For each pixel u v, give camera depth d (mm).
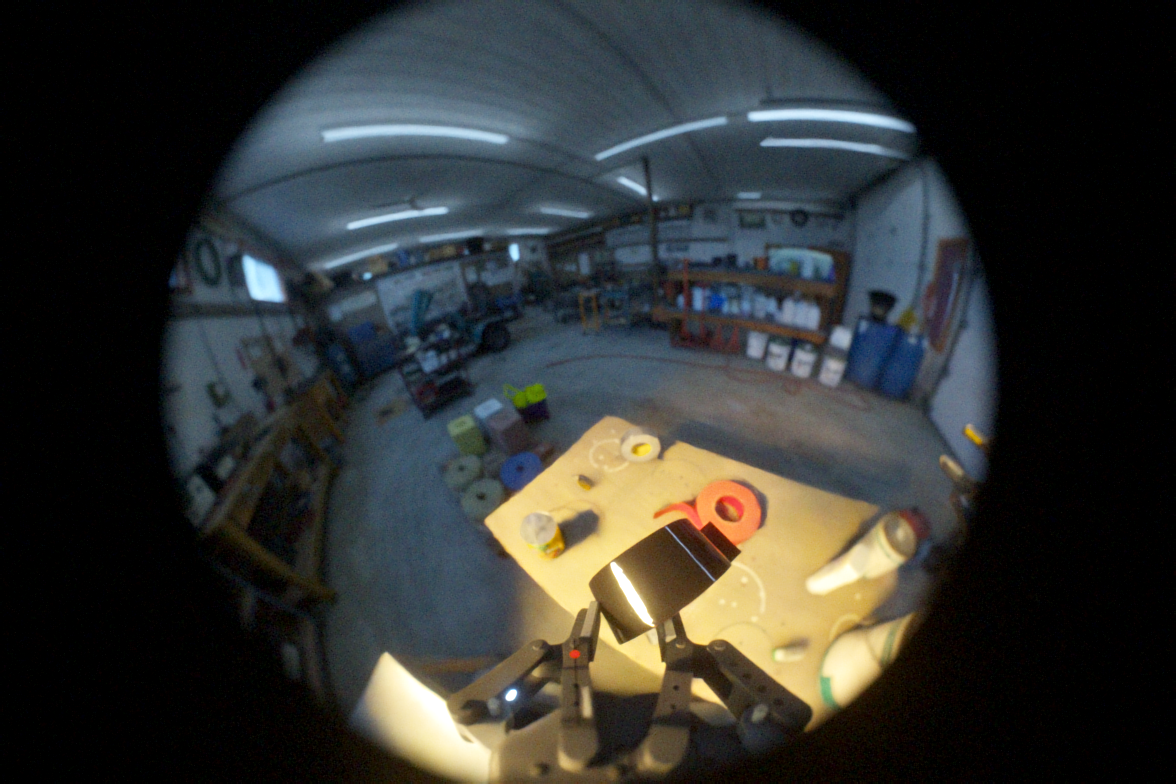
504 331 4101
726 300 2571
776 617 170
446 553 932
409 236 4732
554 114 1636
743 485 452
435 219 4319
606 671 421
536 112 1546
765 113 990
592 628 76
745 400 1821
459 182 2917
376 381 3933
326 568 613
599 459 635
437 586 745
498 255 6270
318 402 1624
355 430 2178
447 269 5221
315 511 803
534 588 786
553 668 52
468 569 860
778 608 182
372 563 769
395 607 578
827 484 841
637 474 565
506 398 2489
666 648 57
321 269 3458
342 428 2251
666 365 2707
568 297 5571
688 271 2710
